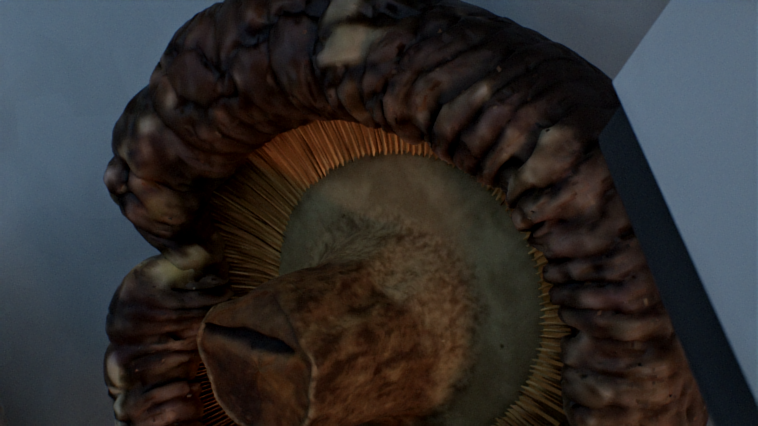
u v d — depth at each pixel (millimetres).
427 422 116
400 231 116
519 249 111
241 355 107
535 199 101
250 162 122
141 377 122
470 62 104
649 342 100
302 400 105
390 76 104
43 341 148
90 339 145
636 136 52
